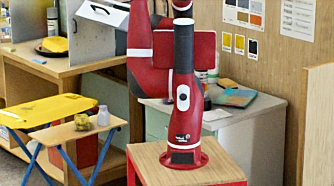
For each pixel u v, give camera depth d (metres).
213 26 4.176
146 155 3.338
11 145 5.034
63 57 4.586
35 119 3.895
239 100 3.820
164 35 3.138
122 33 4.579
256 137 3.777
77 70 4.384
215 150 3.385
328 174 3.612
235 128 3.661
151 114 3.923
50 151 4.780
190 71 3.133
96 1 4.401
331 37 3.577
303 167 3.473
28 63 4.540
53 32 4.917
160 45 3.152
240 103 3.776
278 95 3.916
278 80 3.893
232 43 4.091
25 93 5.006
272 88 3.937
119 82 4.918
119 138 4.961
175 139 3.198
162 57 3.168
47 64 4.453
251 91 3.917
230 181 3.114
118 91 4.933
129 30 3.235
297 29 3.723
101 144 5.109
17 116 3.893
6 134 5.153
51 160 4.799
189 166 3.204
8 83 4.906
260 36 3.923
